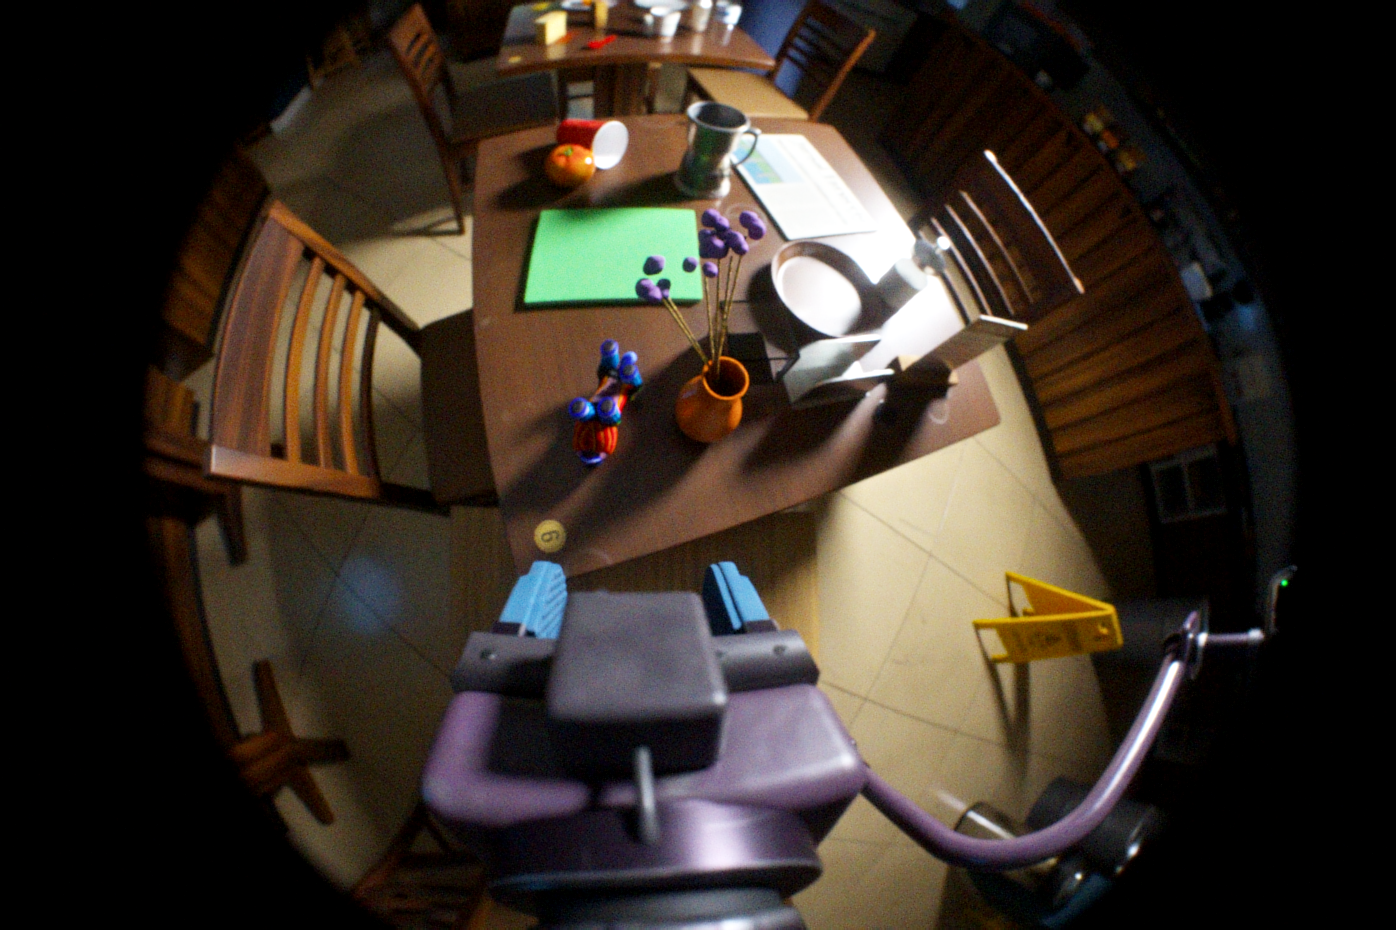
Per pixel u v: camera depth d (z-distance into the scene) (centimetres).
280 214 23.7
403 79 132.0
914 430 51.9
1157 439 98.3
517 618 10.3
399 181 116.9
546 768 5.3
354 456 42.4
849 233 58.5
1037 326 147.6
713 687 5.8
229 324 19.0
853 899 91.2
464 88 138.7
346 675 76.2
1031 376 159.5
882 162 191.7
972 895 97.7
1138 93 94.4
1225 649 11.2
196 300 54.8
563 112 117.4
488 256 43.2
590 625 7.0
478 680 7.1
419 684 84.2
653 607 7.9
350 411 43.6
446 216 119.1
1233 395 57.7
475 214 44.1
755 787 5.6
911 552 131.8
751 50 74.5
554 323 43.4
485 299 41.9
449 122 130.4
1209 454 135.3
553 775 5.2
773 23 117.5
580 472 40.4
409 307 108.4
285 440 28.9
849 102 209.9
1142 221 72.2
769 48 132.9
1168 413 91.1
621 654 6.4
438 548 96.3
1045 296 62.5
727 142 43.2
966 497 143.9
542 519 38.4
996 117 115.8
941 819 108.5
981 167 63.3
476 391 66.4
